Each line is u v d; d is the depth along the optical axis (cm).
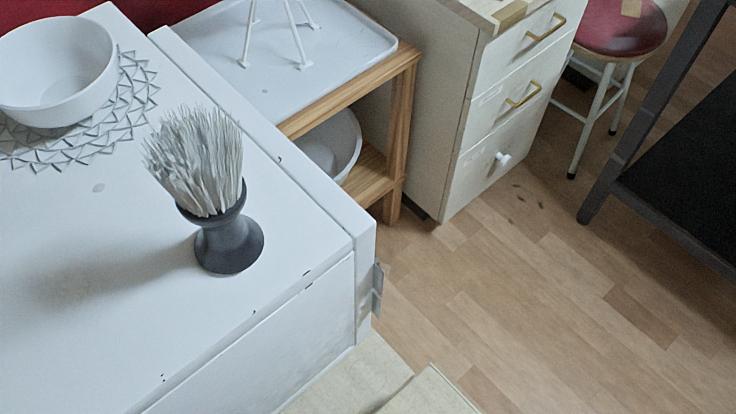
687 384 136.7
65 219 45.5
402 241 158.9
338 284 48.7
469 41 104.3
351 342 63.0
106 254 43.7
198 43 111.5
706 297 149.7
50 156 48.8
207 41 111.8
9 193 46.9
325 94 103.5
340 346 61.1
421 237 159.7
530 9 99.5
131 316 40.9
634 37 135.9
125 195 46.8
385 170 145.1
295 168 48.9
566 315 146.8
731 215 136.5
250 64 108.2
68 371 38.6
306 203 46.5
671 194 139.9
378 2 118.6
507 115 133.6
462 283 151.8
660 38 137.7
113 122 51.2
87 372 38.6
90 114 49.1
